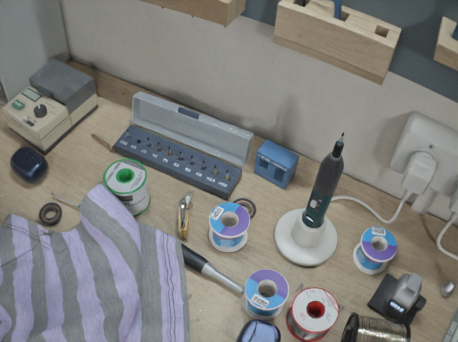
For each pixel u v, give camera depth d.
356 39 0.413
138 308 0.492
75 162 0.628
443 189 0.509
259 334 0.453
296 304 0.472
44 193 0.590
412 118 0.497
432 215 0.598
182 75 0.673
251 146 0.662
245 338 0.450
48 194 0.590
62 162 0.627
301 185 0.621
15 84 0.673
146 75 0.715
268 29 0.535
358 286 0.526
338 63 0.444
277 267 0.541
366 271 0.536
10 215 0.558
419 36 0.417
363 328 0.435
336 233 0.564
